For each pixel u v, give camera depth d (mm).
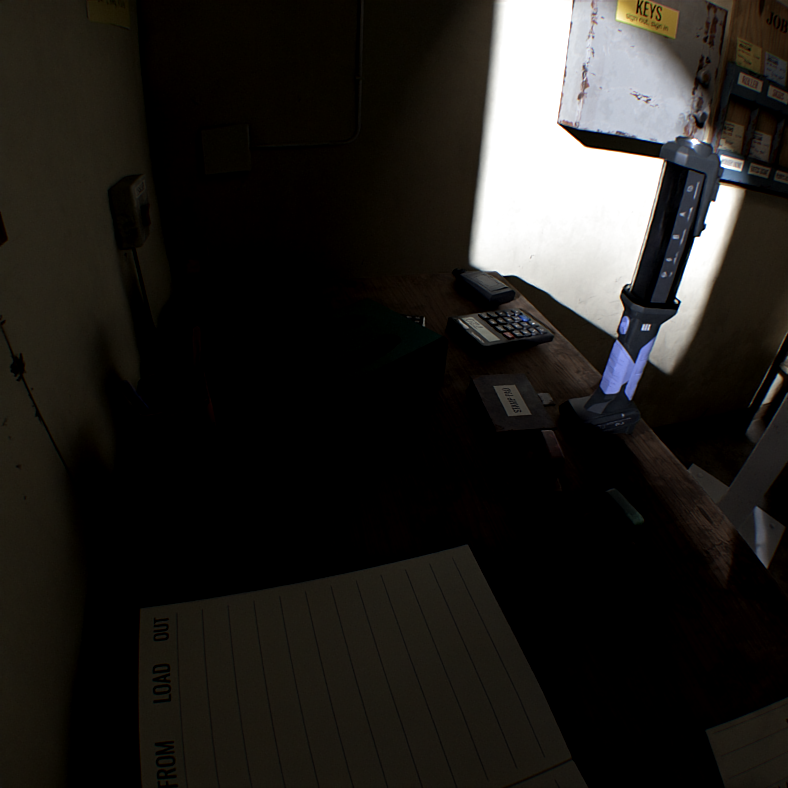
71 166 403
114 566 382
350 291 840
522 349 706
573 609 372
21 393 306
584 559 413
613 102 789
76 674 304
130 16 548
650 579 392
